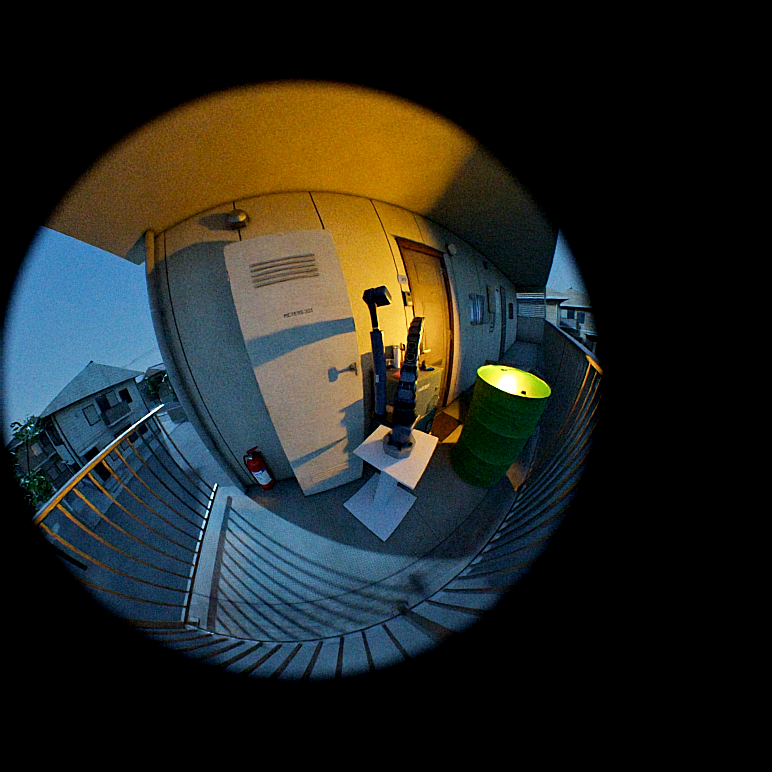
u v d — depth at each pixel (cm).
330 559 50.2
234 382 93.4
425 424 84.1
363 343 98.7
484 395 49.2
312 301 60.4
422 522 50.5
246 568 46.5
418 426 82.5
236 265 50.2
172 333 76.0
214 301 75.9
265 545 65.3
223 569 43.0
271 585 35.6
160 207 27.9
